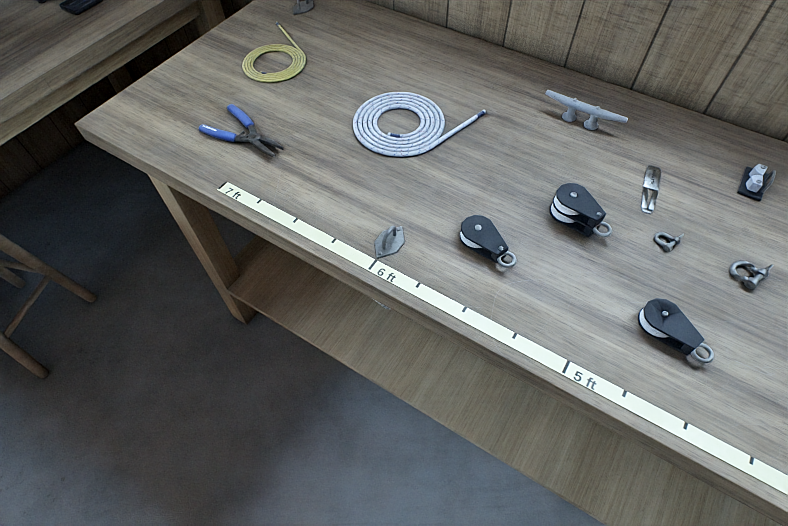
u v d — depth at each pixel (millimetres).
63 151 2014
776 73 832
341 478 1326
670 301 678
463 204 808
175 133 908
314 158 869
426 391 1230
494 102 949
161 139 900
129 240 1774
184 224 1173
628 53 939
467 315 693
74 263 1721
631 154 868
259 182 839
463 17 1073
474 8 1044
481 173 846
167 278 1683
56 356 1529
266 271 1432
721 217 788
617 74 980
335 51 1045
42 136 1917
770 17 782
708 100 922
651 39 900
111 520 1275
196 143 893
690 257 746
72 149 2037
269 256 1462
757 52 825
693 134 894
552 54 1023
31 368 1442
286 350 1533
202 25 1381
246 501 1297
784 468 579
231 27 1098
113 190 1909
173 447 1374
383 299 735
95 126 921
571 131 902
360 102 952
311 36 1076
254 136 884
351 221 790
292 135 903
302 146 886
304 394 1455
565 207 755
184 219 1145
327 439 1383
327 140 894
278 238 787
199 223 1180
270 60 1030
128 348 1541
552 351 663
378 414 1420
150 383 1478
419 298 711
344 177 843
